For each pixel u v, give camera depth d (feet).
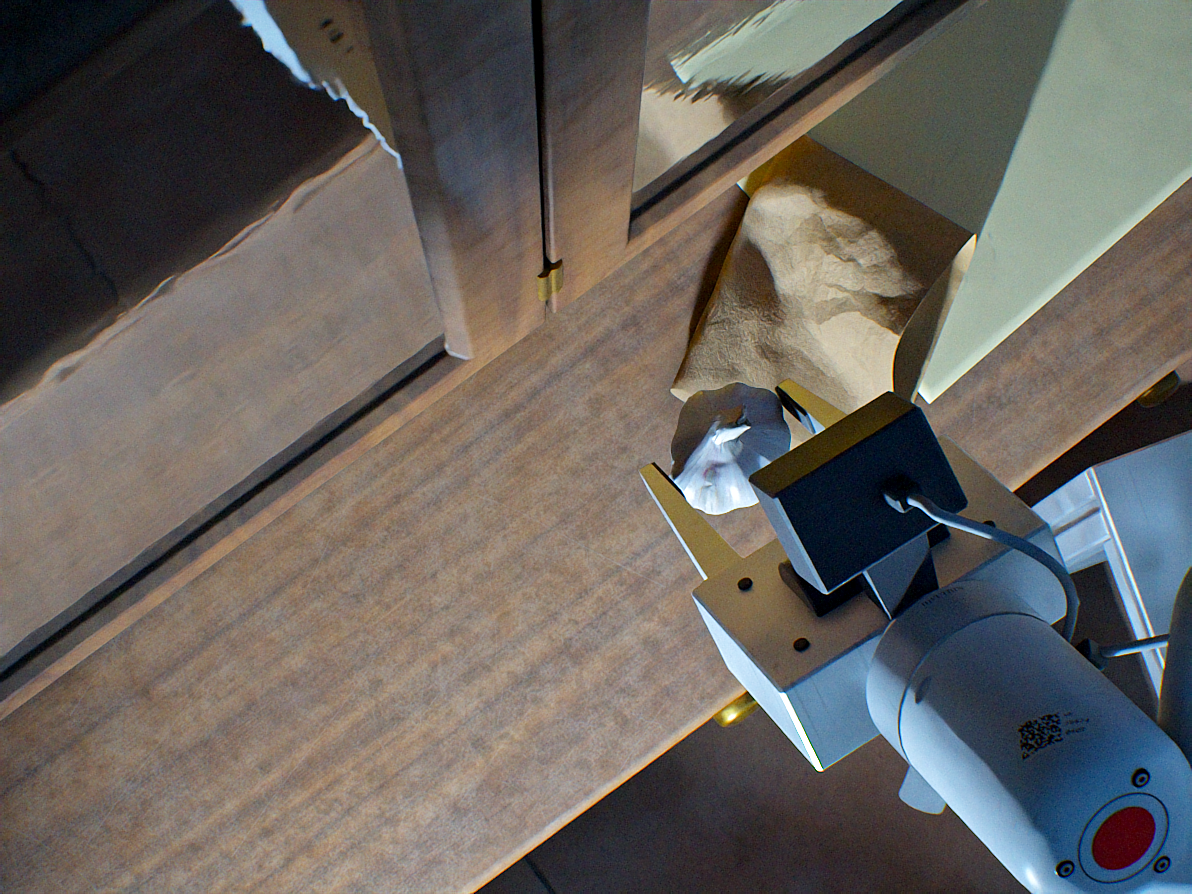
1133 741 3.510
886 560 3.826
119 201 2.323
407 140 2.722
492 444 5.316
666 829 8.099
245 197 2.570
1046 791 3.496
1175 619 3.638
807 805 8.108
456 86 2.593
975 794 3.605
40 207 2.198
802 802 8.109
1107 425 8.237
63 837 5.229
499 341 3.992
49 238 2.284
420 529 5.297
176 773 5.243
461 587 5.285
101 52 1.498
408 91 2.528
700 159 3.941
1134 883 3.570
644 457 5.314
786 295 5.334
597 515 5.301
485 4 2.412
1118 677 8.151
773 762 8.122
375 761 5.247
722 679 5.267
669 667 5.269
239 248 2.717
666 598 5.284
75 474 3.105
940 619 3.783
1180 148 5.385
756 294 5.313
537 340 5.339
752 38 3.436
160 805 5.236
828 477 3.763
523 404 5.325
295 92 2.382
